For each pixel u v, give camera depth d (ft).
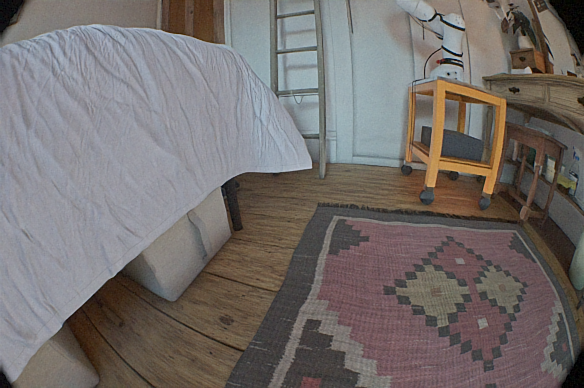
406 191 2.997
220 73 1.393
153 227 0.975
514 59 1.532
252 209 2.781
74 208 0.497
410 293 1.294
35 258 0.296
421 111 3.453
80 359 0.551
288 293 1.466
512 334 0.599
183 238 1.486
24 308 0.187
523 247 1.282
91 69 0.451
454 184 3.161
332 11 2.973
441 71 2.021
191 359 0.963
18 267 0.205
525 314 0.644
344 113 4.004
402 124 3.814
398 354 0.891
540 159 1.148
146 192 0.906
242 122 1.831
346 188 3.225
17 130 0.191
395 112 3.754
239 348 1.077
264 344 1.082
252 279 1.645
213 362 0.965
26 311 0.192
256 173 4.187
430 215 2.264
